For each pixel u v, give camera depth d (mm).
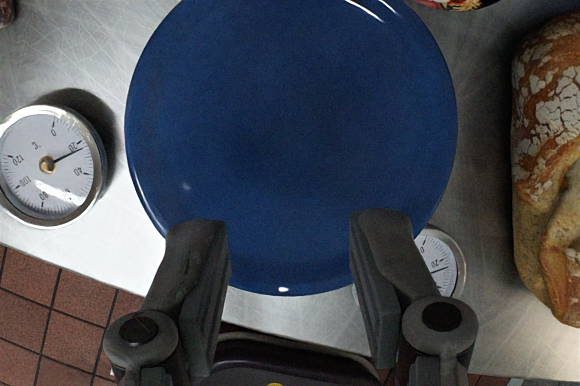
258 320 256
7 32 244
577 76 195
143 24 246
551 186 208
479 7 203
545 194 211
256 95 154
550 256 202
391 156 157
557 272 201
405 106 156
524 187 222
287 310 256
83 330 1171
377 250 89
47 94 246
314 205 157
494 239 258
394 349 76
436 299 73
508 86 253
